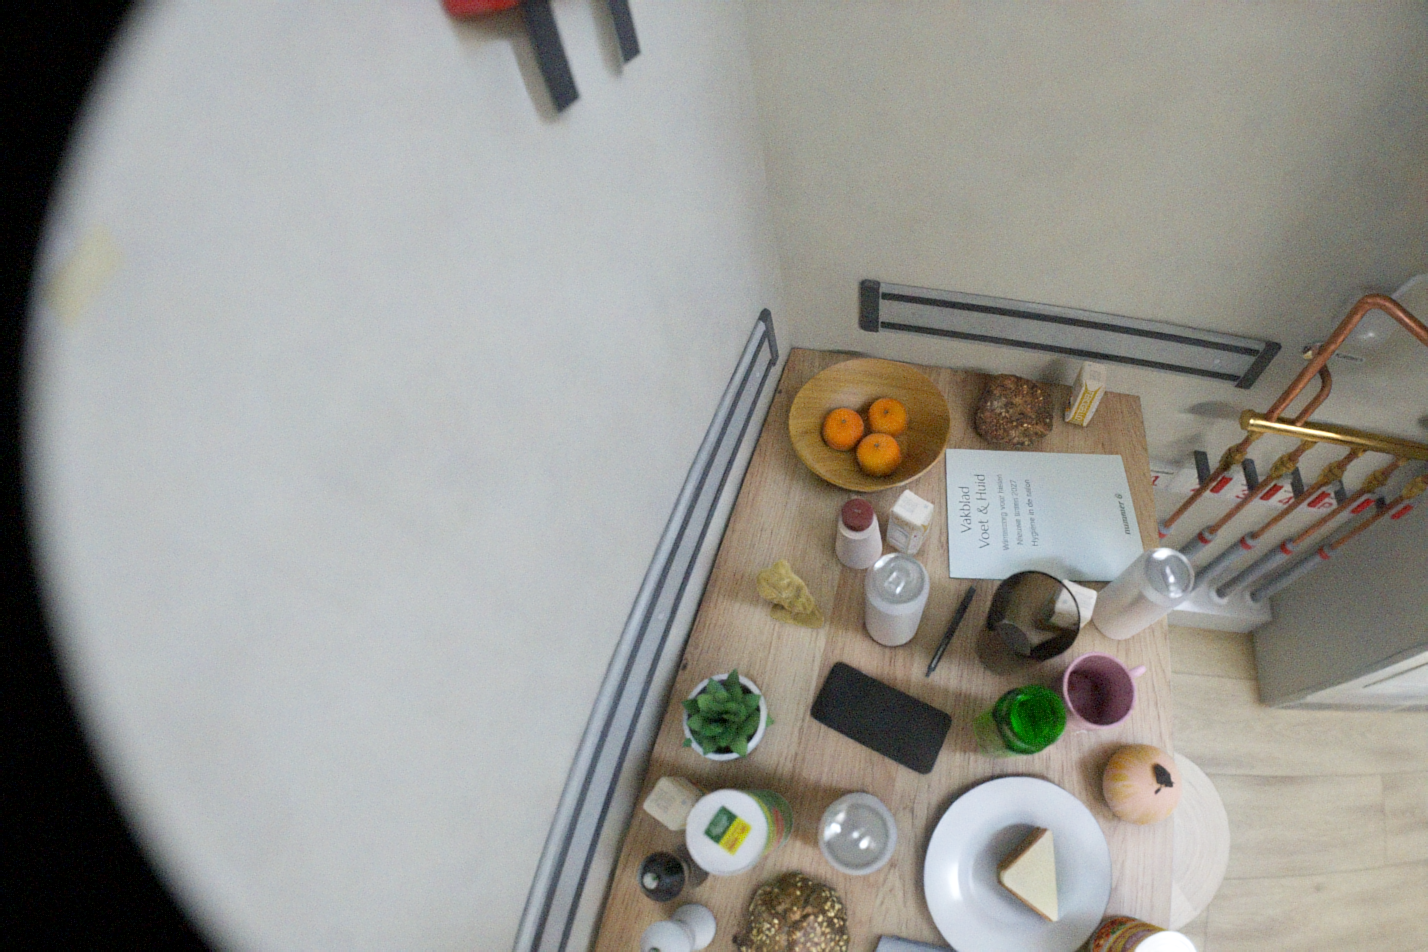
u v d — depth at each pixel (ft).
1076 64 1.665
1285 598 3.942
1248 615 4.012
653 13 1.237
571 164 1.092
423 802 0.839
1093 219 2.123
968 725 1.904
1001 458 2.595
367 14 0.551
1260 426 2.440
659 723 1.992
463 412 0.923
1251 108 1.608
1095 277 2.345
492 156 0.873
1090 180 1.993
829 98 1.949
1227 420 2.872
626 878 1.575
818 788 1.782
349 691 0.694
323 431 0.643
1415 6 1.133
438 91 0.721
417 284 0.776
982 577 2.241
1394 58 1.291
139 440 0.373
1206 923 2.956
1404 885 2.774
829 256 2.567
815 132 2.073
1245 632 4.278
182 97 0.342
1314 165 1.686
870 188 2.232
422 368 0.815
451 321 0.862
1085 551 2.297
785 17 1.728
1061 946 1.398
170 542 0.416
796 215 2.414
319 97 0.528
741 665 2.049
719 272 1.983
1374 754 3.508
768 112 2.037
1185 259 2.160
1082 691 1.940
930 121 1.948
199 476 0.457
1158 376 2.732
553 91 0.898
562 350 1.188
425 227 0.768
